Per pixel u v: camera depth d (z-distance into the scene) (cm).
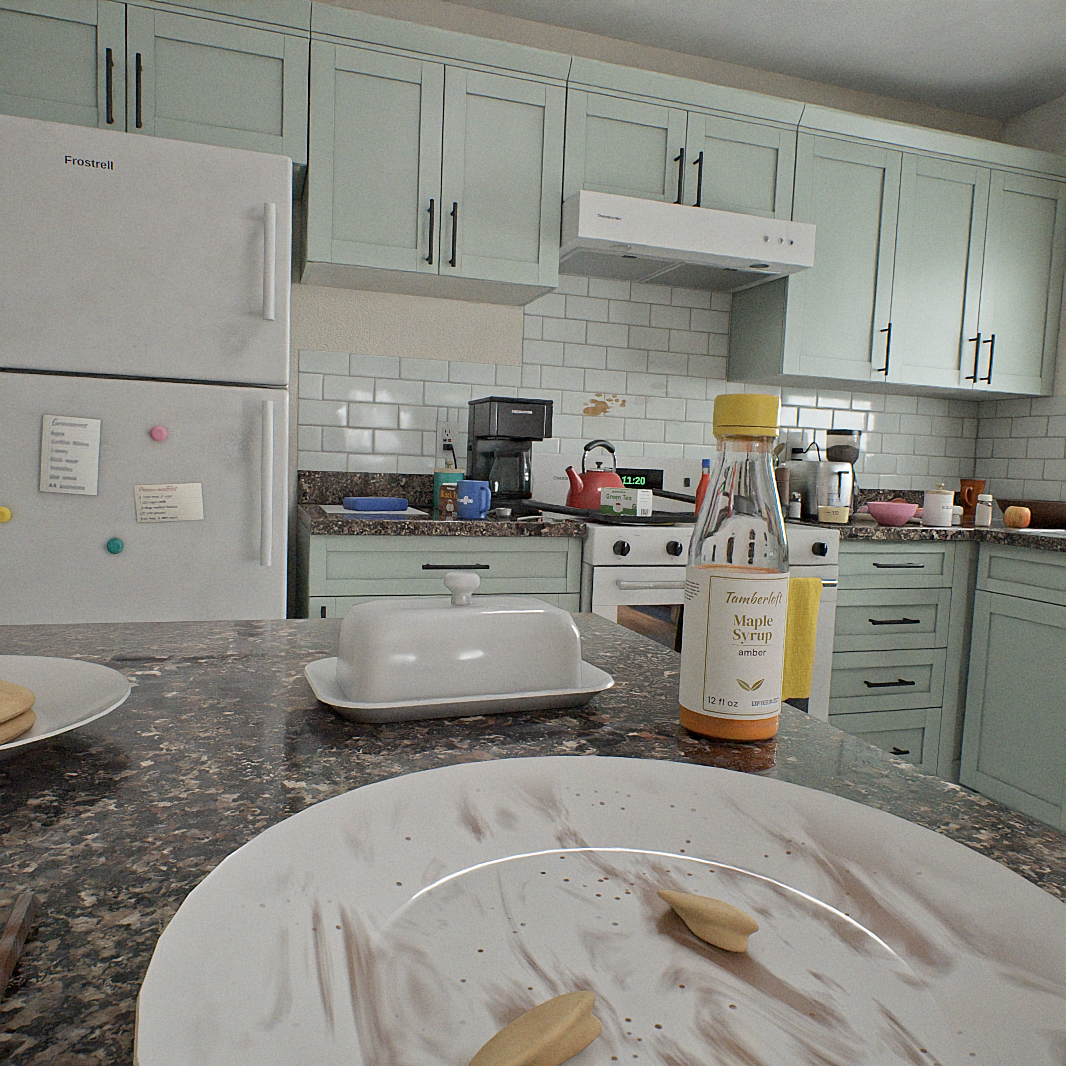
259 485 179.1
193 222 170.3
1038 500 301.7
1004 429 323.8
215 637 69.3
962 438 334.4
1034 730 243.3
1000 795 253.1
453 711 49.7
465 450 271.1
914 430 326.5
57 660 51.5
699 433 297.2
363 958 25.0
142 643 66.2
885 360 275.2
